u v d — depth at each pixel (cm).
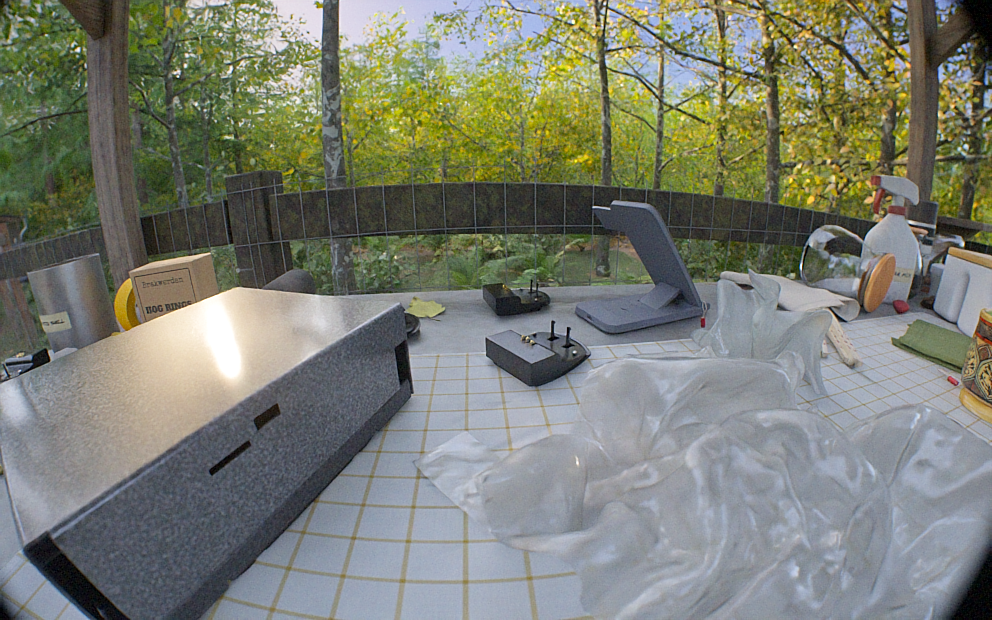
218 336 19.3
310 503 16.5
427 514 16.5
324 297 26.4
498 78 759.0
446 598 12.0
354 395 20.0
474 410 25.4
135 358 15.9
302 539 14.3
